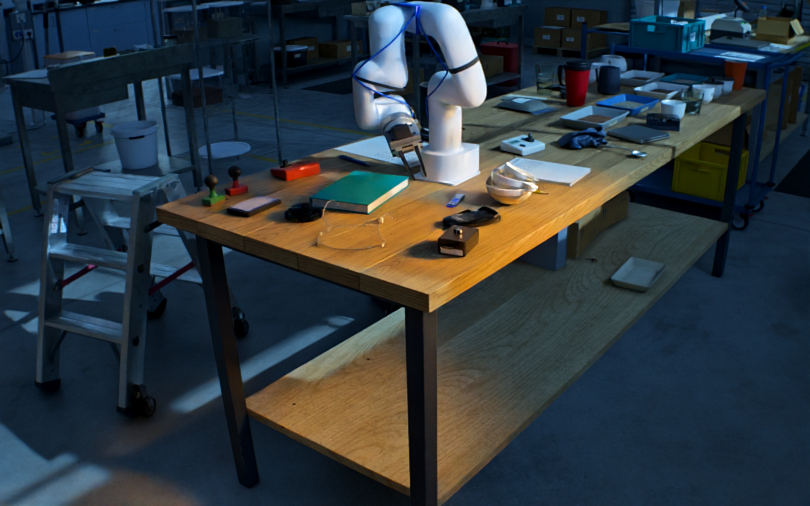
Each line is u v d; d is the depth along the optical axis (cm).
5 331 299.9
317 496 210.6
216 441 234.2
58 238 252.6
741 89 306.2
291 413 202.3
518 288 271.3
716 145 422.2
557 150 216.2
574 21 944.3
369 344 236.4
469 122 248.3
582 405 250.3
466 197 179.3
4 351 284.5
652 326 299.2
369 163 206.3
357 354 230.9
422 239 155.8
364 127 176.4
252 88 777.7
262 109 680.5
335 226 163.2
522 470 220.1
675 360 274.7
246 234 160.2
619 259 293.2
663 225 326.0
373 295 151.5
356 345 235.9
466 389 212.3
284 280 344.9
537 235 160.5
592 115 253.7
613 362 275.0
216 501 207.8
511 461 224.2
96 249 250.2
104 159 542.4
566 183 186.1
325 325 305.3
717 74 432.4
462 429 194.9
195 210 174.3
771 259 357.3
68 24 944.9
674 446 227.4
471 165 192.3
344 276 144.3
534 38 960.1
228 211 171.9
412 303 135.9
